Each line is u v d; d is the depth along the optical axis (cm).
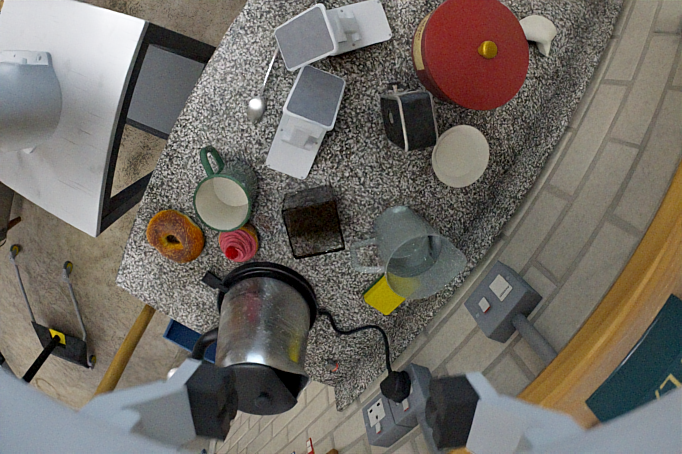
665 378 11.5
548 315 37.4
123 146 130.6
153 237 49.9
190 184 51.1
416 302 60.6
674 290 14.4
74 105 41.8
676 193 13.6
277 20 46.9
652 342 13.8
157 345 158.4
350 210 55.8
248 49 47.4
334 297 59.6
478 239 55.3
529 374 34.3
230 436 108.5
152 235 49.8
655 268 13.2
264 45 47.6
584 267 36.2
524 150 56.0
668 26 35.4
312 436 64.8
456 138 54.6
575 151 47.7
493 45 41.9
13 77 30.5
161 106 100.2
